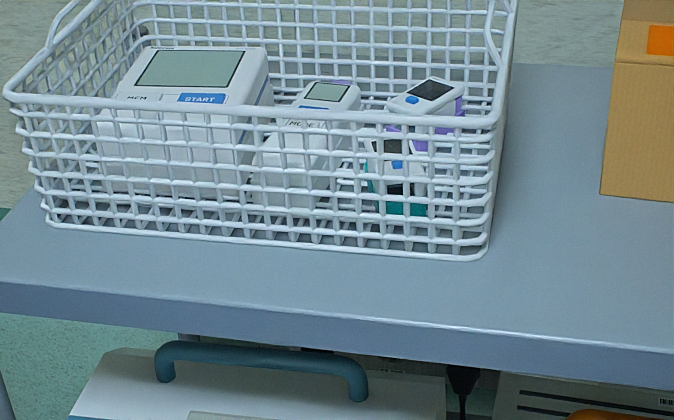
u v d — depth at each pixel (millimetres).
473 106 834
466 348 625
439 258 674
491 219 708
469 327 618
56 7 1033
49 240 721
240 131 739
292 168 658
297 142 730
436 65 848
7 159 1163
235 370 873
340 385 850
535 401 899
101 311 681
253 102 778
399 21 955
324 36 981
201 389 856
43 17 1044
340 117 623
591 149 784
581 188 739
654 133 691
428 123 612
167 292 663
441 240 665
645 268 656
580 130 809
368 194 657
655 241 680
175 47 828
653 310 621
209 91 758
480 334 616
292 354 827
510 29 712
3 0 1043
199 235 709
